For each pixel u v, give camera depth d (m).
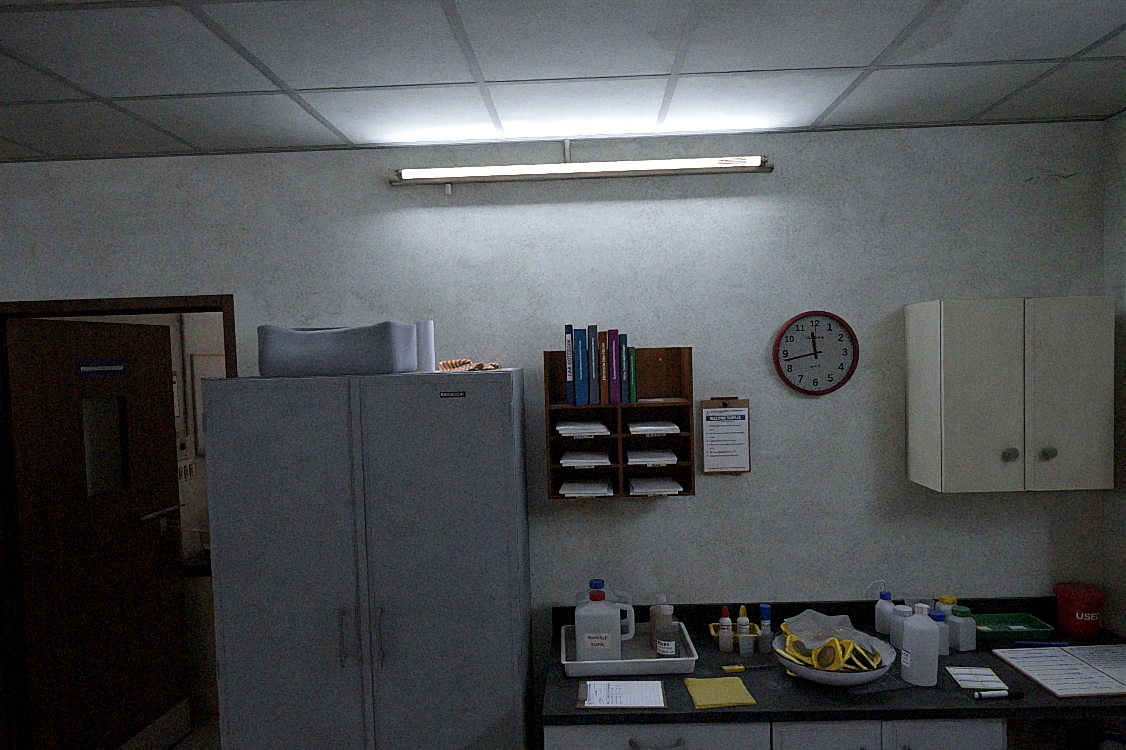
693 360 2.488
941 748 1.934
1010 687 2.018
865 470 2.489
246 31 1.577
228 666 2.174
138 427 3.373
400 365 2.214
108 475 3.375
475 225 2.486
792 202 2.454
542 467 2.519
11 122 2.112
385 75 1.846
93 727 3.067
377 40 1.642
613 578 2.530
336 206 2.496
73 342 3.012
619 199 2.469
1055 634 2.369
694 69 1.869
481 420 2.119
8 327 2.713
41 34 1.562
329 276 2.508
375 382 2.122
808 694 2.013
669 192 2.463
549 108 2.134
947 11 1.583
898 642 2.285
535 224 2.481
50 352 2.897
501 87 1.954
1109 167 2.396
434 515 2.136
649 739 1.954
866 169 2.442
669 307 2.481
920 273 2.454
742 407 2.470
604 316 2.489
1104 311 2.179
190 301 2.521
